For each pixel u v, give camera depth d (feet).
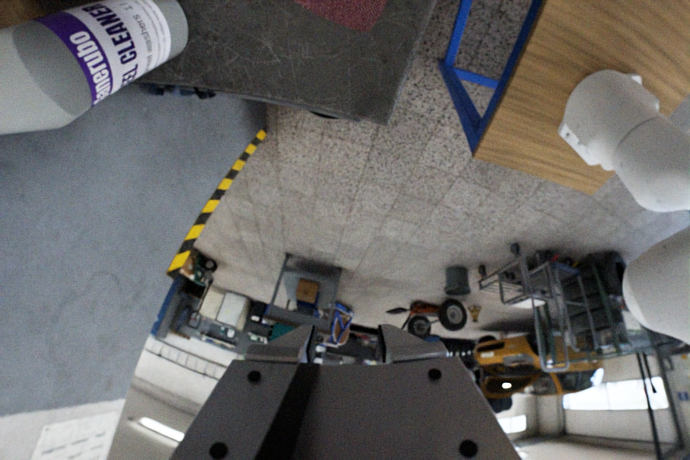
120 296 1.509
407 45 0.634
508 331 15.837
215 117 2.458
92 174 1.063
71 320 0.978
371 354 19.009
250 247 9.120
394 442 0.184
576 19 0.625
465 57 2.663
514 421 17.451
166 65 0.722
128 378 1.568
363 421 0.213
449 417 0.208
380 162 4.605
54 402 0.739
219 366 15.271
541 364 3.890
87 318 1.129
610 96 0.707
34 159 0.632
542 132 1.171
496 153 1.390
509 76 1.014
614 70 0.719
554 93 0.956
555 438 14.278
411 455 0.167
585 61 0.757
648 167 0.537
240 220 7.414
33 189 0.660
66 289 0.945
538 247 6.042
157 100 1.471
